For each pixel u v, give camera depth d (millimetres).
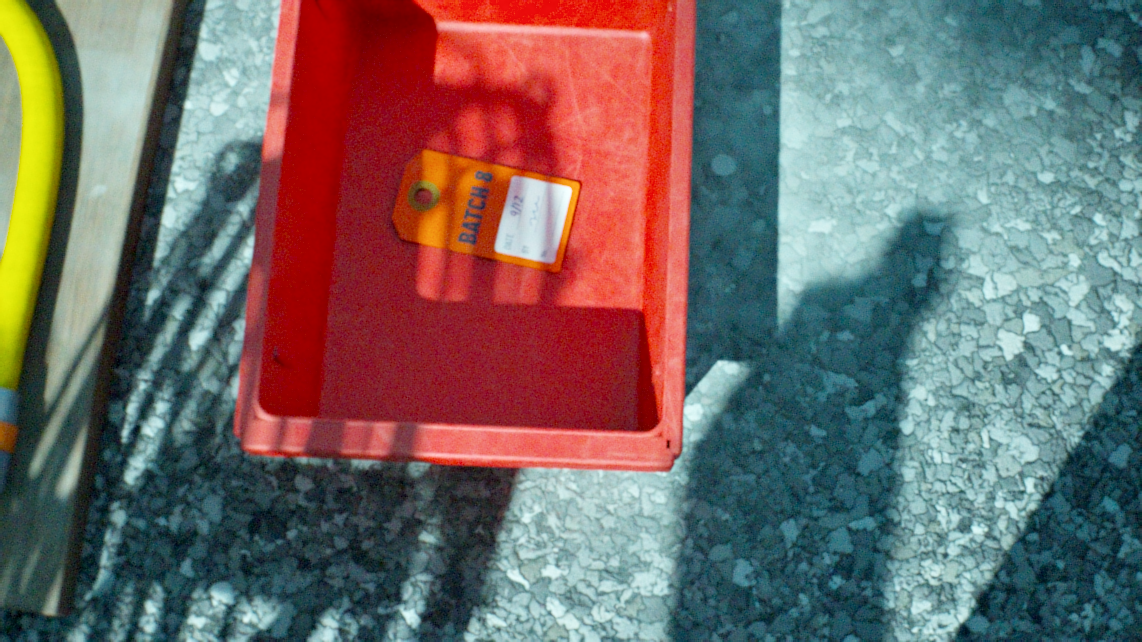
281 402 824
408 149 949
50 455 861
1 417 838
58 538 850
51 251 890
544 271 936
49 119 887
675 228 817
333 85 919
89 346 878
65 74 918
